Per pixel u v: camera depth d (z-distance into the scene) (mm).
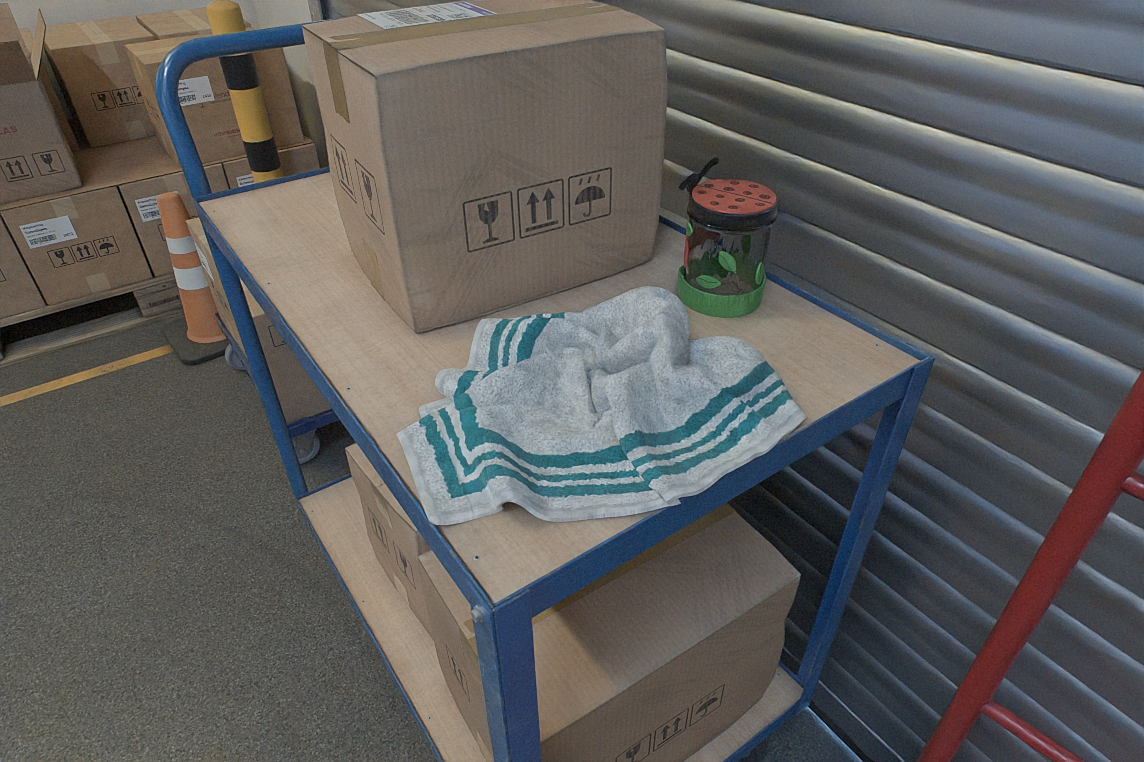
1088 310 690
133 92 2368
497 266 785
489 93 678
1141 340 661
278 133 2344
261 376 1265
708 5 929
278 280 879
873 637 1103
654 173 830
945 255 787
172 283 2345
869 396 688
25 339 2259
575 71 712
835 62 814
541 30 728
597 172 788
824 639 995
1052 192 678
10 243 2047
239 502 1736
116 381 2120
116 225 2178
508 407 627
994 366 787
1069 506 517
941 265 795
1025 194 698
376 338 778
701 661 883
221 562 1595
